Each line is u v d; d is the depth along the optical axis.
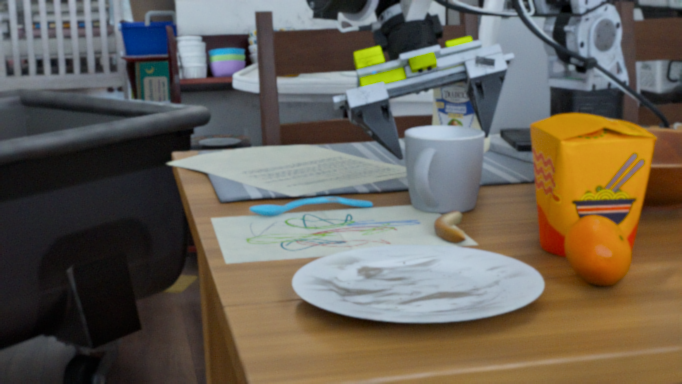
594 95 1.326
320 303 0.766
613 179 0.885
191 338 2.810
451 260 0.879
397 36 1.112
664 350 0.702
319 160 1.359
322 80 2.071
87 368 2.401
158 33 4.875
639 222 1.031
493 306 0.758
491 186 1.203
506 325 0.750
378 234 1.001
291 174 1.274
